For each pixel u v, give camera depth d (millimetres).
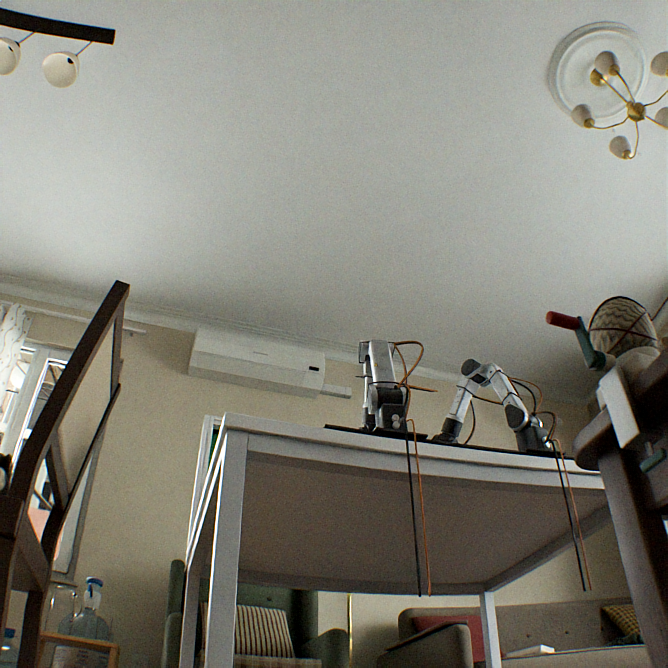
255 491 1342
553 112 2640
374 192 3068
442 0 2218
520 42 2354
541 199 3076
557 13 2220
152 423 3238
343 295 3669
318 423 3623
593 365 564
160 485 2991
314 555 1706
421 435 1250
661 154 2773
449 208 3145
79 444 1065
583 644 2750
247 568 1825
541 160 2874
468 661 1901
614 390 542
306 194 3077
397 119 2721
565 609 2894
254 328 3881
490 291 3643
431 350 4092
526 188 3022
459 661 1897
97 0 2157
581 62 2394
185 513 2928
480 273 3523
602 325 608
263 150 2857
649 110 2569
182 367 3582
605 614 2931
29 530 771
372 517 1469
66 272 3466
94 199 3043
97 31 2251
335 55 2452
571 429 4310
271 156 2886
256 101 2636
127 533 2733
